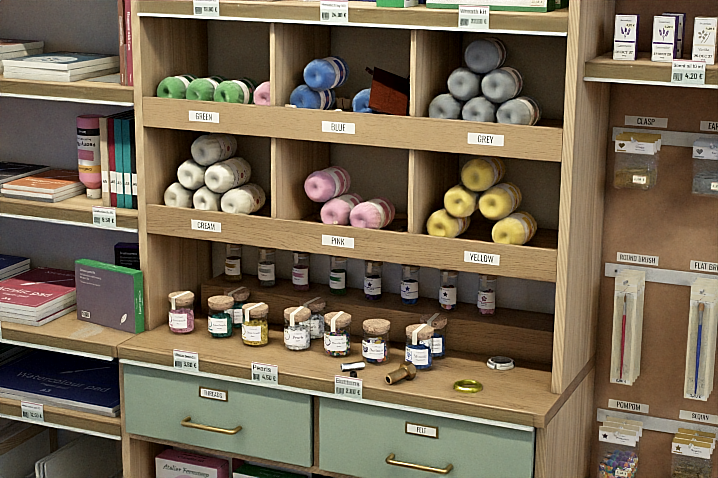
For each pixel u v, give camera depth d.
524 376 2.783
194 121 2.883
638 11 2.736
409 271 2.983
